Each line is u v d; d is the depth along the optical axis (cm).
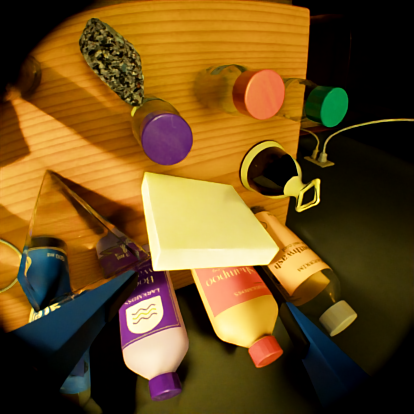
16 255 24.3
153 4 16.7
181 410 25.1
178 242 17.2
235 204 26.2
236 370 29.0
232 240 19.9
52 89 17.5
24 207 21.9
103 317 7.5
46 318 5.7
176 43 19.4
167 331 20.2
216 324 20.3
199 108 23.7
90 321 6.4
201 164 27.5
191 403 25.8
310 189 68.1
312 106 17.6
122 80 13.7
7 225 22.0
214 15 19.0
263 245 21.0
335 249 46.4
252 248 20.0
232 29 20.3
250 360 30.0
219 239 19.4
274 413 23.8
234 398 26.0
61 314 6.1
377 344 28.8
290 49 23.4
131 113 17.6
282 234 28.6
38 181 21.2
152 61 19.5
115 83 13.7
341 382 5.4
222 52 21.3
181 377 28.7
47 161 20.6
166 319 21.2
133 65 13.7
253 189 30.5
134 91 14.4
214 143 26.6
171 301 23.3
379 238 47.6
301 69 25.3
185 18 18.3
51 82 17.2
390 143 100.0
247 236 21.4
